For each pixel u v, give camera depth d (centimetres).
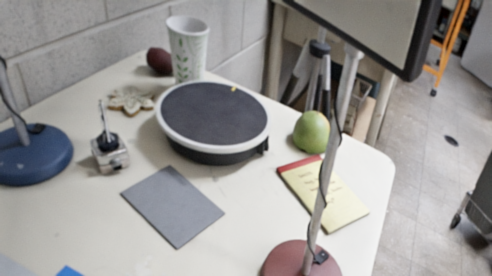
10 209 37.7
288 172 57.4
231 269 43.2
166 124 49.5
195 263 42.0
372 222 57.4
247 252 45.6
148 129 54.3
